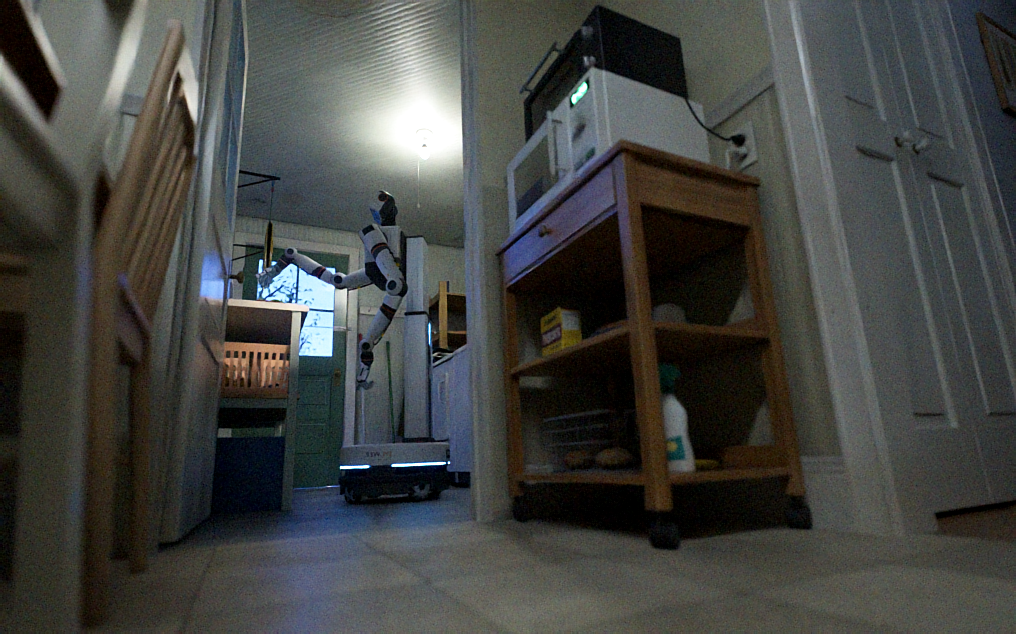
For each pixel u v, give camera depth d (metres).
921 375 1.282
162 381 1.205
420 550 1.050
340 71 2.856
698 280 1.471
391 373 4.700
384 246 2.534
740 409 1.318
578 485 1.611
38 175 0.433
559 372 1.530
